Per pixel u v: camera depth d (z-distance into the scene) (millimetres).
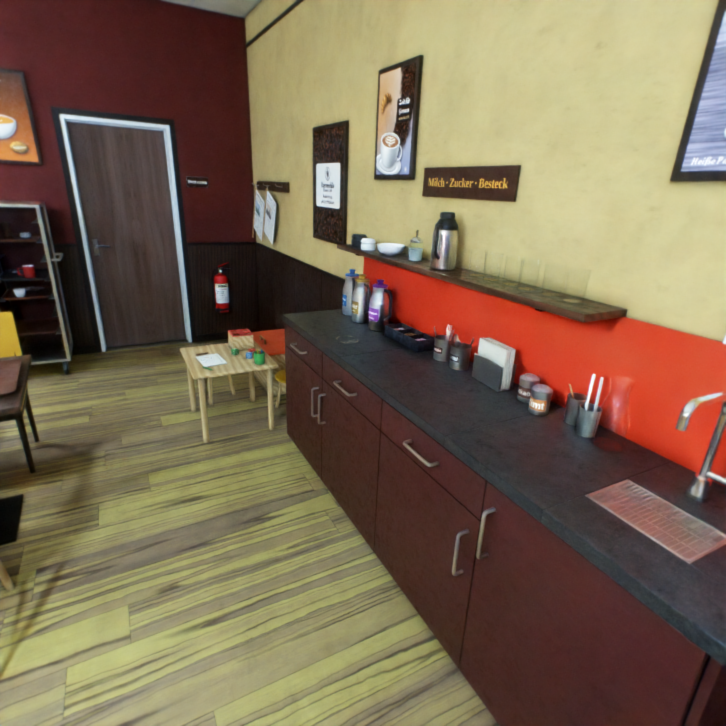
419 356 2199
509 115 1792
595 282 1565
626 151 1422
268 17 3837
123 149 4338
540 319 1773
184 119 4389
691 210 1289
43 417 3411
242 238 4980
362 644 1821
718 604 926
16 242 4065
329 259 3429
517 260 1849
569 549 1116
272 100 4020
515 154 1790
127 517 2447
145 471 2830
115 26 3957
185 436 3228
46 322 4276
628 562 1017
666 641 937
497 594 1377
